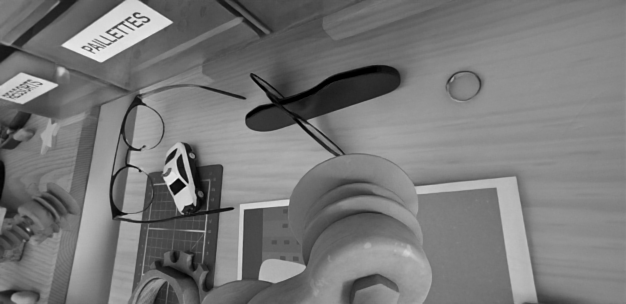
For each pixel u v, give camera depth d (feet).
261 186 0.891
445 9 0.684
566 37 0.555
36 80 0.727
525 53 0.584
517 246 0.517
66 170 1.363
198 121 1.113
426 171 0.645
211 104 1.089
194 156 1.063
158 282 1.011
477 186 0.567
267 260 0.821
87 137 1.395
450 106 0.642
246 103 0.989
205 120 1.092
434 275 0.582
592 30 0.537
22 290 1.373
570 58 0.546
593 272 0.482
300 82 0.880
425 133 0.660
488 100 0.604
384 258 0.174
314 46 0.875
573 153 0.520
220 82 1.084
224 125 1.029
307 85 0.864
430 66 0.680
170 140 1.191
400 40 0.731
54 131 1.495
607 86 0.513
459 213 0.575
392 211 0.202
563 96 0.541
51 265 1.266
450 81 0.648
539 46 0.574
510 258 0.520
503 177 0.567
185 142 1.134
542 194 0.532
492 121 0.594
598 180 0.497
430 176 0.639
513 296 0.509
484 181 0.561
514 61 0.592
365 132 0.739
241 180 0.939
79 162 1.362
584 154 0.512
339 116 0.788
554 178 0.527
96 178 1.436
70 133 1.415
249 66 1.014
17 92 0.801
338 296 0.186
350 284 0.182
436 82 0.667
